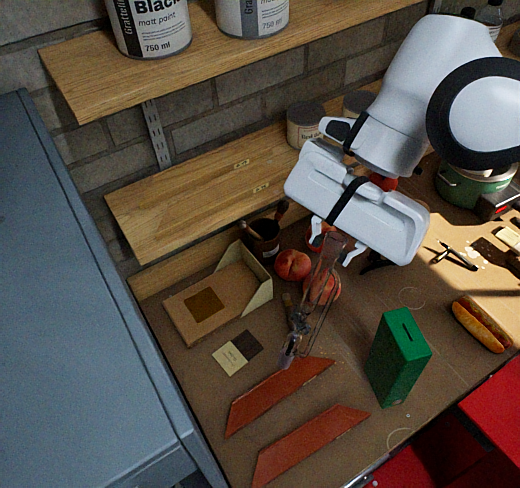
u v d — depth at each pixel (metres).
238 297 1.110
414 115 0.493
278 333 1.068
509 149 0.383
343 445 0.901
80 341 0.391
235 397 0.974
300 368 0.989
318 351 1.034
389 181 1.267
